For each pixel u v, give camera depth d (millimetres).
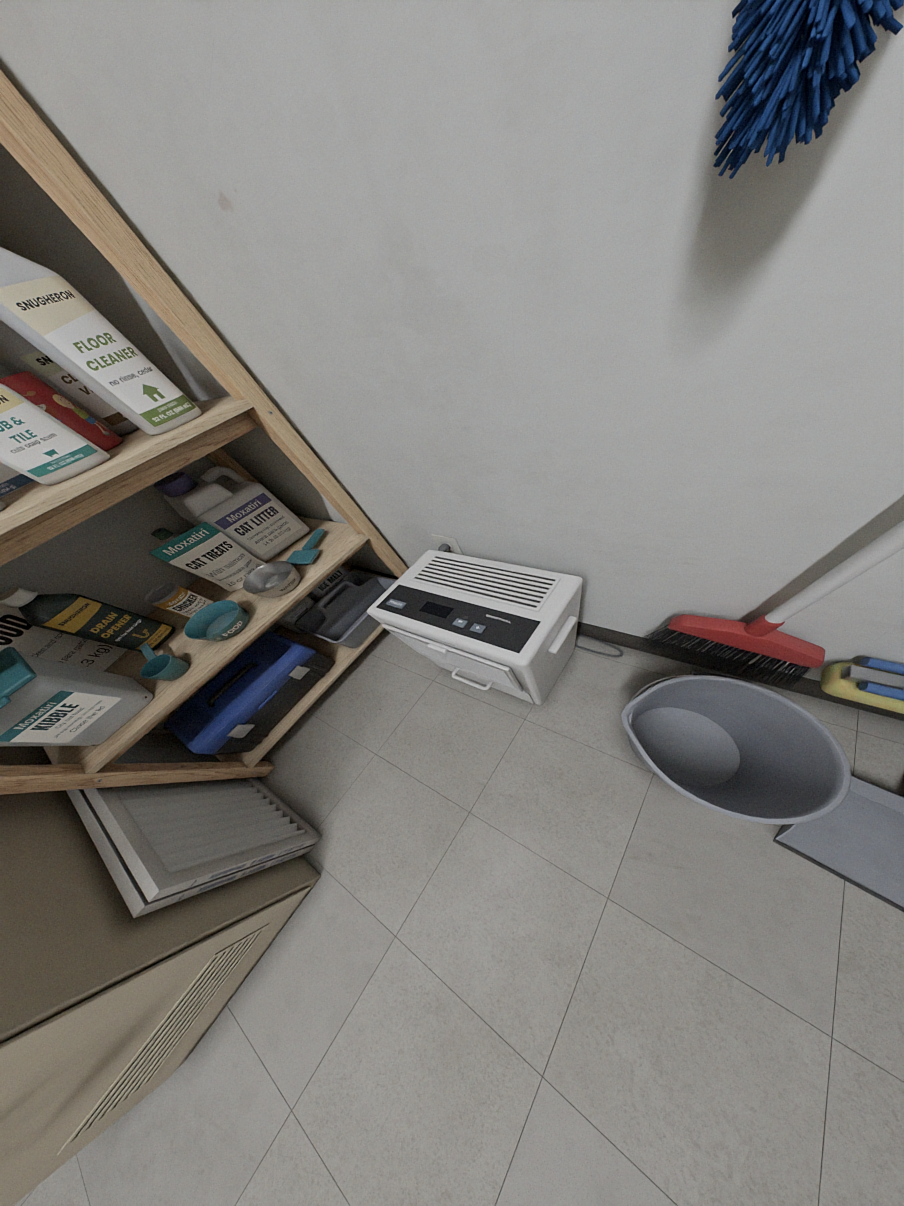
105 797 596
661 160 201
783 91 135
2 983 347
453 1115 492
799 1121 427
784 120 144
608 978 541
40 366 488
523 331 316
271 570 811
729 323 253
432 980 588
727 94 150
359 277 332
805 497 348
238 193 309
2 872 451
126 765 632
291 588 761
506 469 491
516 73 194
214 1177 507
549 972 561
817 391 268
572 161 215
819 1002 480
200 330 452
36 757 698
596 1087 478
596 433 380
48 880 468
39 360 484
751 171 192
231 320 450
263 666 868
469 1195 448
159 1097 574
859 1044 451
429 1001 572
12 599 549
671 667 849
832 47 128
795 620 532
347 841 766
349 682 1066
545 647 525
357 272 329
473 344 346
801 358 254
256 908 577
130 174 333
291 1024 594
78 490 423
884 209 186
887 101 160
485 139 221
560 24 176
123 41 249
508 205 244
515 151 220
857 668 517
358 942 645
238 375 505
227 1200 491
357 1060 548
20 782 496
